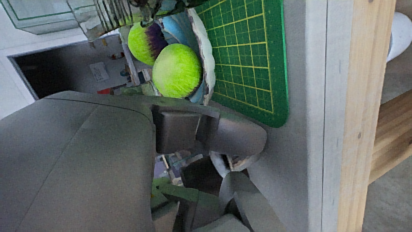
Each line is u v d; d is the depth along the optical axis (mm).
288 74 178
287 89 184
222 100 325
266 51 189
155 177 7127
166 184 126
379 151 342
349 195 256
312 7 140
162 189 120
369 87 203
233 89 277
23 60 5410
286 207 267
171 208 109
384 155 355
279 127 218
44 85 5755
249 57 217
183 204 130
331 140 200
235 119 108
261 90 219
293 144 207
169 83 285
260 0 172
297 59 163
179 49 279
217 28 256
